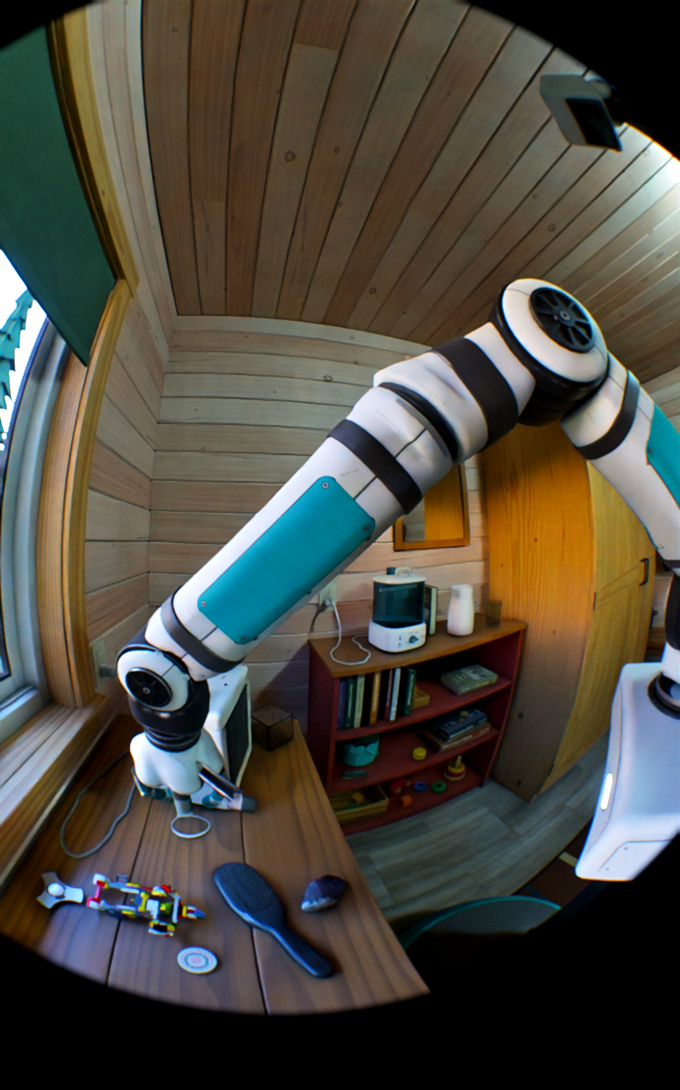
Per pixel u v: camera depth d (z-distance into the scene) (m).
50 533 0.461
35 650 0.397
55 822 0.167
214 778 0.199
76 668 0.431
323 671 0.881
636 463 0.109
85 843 0.153
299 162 0.516
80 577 0.506
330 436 0.184
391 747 0.921
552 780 0.502
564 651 0.710
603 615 0.654
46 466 0.478
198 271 0.977
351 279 1.026
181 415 1.162
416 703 0.856
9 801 0.118
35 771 0.198
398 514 0.174
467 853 0.383
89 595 0.564
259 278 1.041
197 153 0.461
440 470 0.165
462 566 1.239
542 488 0.955
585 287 0.649
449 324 1.216
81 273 0.394
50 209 0.229
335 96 0.274
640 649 0.711
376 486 0.167
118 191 0.392
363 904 0.100
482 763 0.820
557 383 0.128
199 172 0.532
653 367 0.828
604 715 0.600
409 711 0.821
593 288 0.626
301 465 1.199
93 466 0.602
